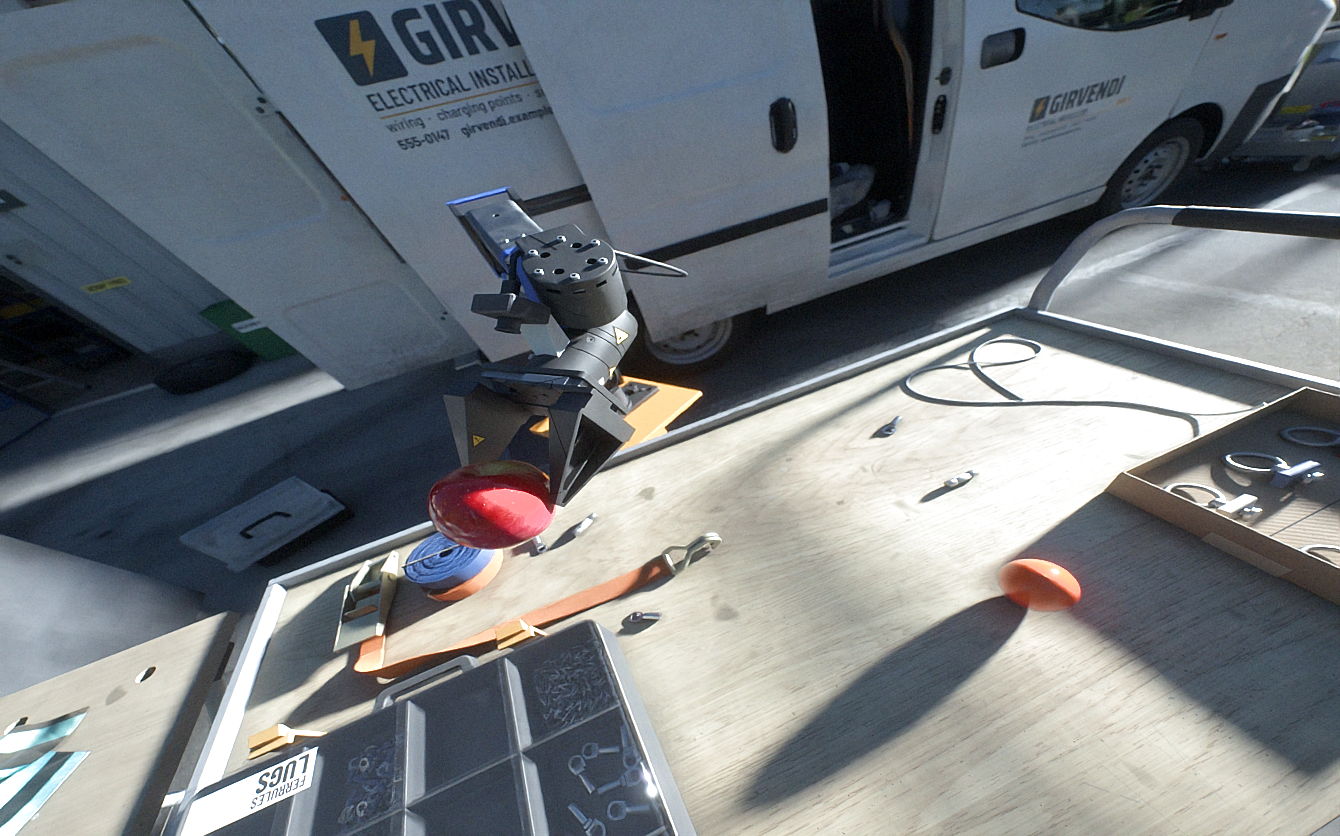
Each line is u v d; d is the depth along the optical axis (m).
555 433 0.292
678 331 1.820
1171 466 0.447
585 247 0.294
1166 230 2.377
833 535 0.467
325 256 1.423
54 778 0.424
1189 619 0.341
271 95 1.053
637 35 1.152
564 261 0.287
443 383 2.697
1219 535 0.371
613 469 0.629
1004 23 1.520
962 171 1.860
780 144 1.445
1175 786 0.272
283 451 2.398
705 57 1.228
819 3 1.715
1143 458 0.465
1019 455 0.502
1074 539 0.410
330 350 1.626
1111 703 0.310
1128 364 0.587
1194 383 0.536
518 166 1.296
